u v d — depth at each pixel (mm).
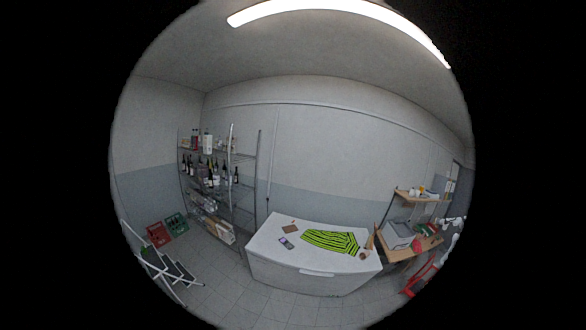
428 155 714
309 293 615
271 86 1157
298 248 739
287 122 1171
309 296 620
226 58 685
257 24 332
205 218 1308
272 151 1243
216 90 1395
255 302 459
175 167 1204
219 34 334
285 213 1327
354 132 1006
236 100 1306
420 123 712
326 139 1092
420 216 778
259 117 1247
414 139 783
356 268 481
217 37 360
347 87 947
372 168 997
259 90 1202
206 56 552
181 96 1009
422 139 732
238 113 1319
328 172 1130
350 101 967
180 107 1072
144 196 542
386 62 437
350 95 955
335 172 1111
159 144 846
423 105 598
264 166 1310
